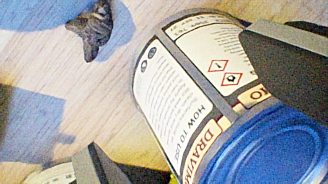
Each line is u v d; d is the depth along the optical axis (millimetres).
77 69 254
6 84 241
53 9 227
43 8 225
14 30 225
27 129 264
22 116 258
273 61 88
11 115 254
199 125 185
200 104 190
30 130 266
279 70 88
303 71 77
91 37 232
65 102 264
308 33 78
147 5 248
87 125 281
